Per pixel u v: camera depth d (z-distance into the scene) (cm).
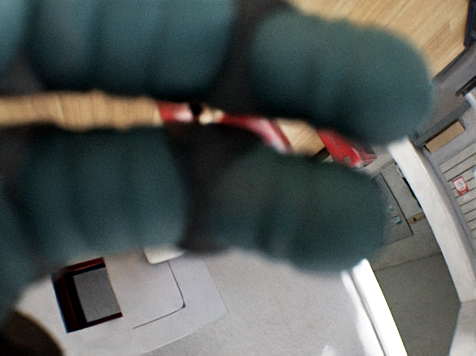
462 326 72.2
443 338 97.7
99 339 10.5
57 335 9.2
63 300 12.4
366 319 40.5
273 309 34.1
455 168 116.2
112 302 24.7
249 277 35.6
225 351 27.4
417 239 253.7
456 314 108.9
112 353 10.4
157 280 14.5
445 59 17.5
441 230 104.7
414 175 117.6
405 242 270.8
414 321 141.1
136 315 12.5
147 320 12.6
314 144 24.9
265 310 33.5
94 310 22.9
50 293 10.4
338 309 39.1
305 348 32.1
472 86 29.9
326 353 32.8
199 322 14.1
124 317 12.1
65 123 7.2
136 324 12.2
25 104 5.3
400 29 10.3
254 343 29.7
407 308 167.6
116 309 24.4
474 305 78.1
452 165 117.9
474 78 28.4
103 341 10.5
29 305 9.2
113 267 13.5
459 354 57.6
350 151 16.5
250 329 30.8
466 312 78.8
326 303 38.8
